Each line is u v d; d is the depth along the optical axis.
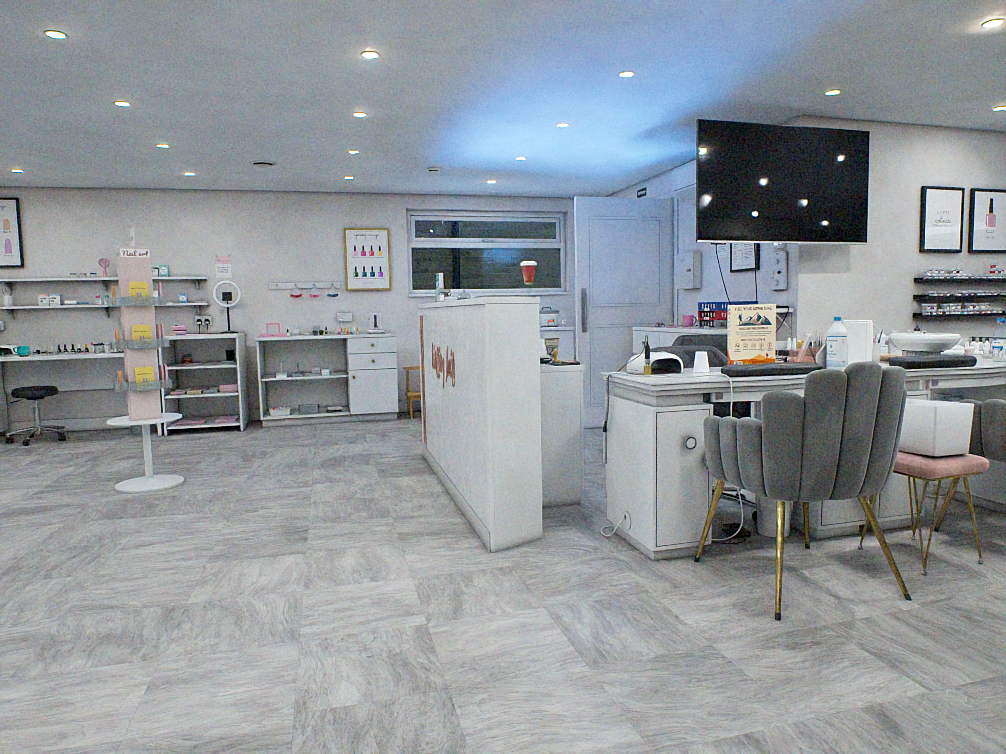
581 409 3.584
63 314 6.187
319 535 3.190
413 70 3.385
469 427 3.248
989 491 3.319
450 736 1.651
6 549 3.049
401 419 6.633
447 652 2.065
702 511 2.784
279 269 6.651
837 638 2.090
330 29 2.867
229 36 2.907
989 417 2.753
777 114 4.278
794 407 2.177
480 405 2.989
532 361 2.986
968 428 2.599
